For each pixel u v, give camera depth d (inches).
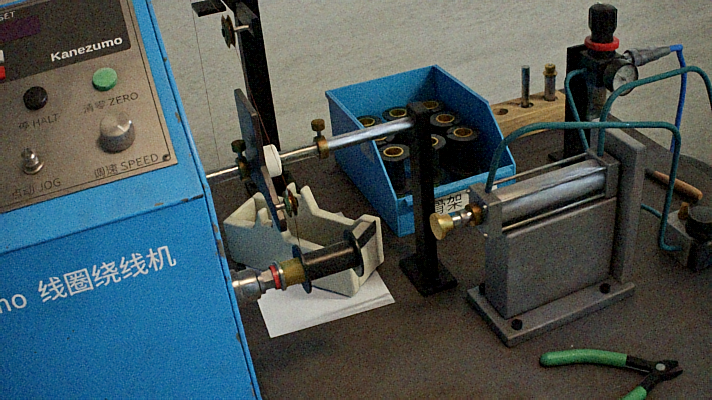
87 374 18.46
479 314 27.79
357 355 26.42
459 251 31.30
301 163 38.85
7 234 16.26
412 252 31.50
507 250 25.12
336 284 29.12
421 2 58.80
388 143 38.11
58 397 18.40
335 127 37.16
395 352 26.41
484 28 62.22
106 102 18.60
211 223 18.10
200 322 19.19
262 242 30.06
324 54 57.46
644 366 24.08
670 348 25.13
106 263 17.34
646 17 68.97
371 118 36.75
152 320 18.56
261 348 27.06
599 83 32.51
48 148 17.62
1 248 16.04
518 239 25.06
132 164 17.68
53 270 16.82
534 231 25.21
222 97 55.61
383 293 29.28
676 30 71.34
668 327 26.06
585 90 34.56
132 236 17.32
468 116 36.32
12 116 18.01
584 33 66.74
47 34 19.64
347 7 56.48
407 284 29.69
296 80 57.48
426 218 28.11
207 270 18.59
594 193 26.60
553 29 65.14
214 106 55.66
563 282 27.04
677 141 24.86
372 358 26.23
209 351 19.72
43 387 18.08
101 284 17.52
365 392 24.82
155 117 18.53
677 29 71.34
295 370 25.96
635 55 33.28
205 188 17.64
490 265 26.65
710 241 28.07
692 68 26.48
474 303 27.93
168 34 51.77
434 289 28.92
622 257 27.23
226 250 32.62
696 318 26.28
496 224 24.45
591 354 24.79
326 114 59.84
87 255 17.04
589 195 26.52
